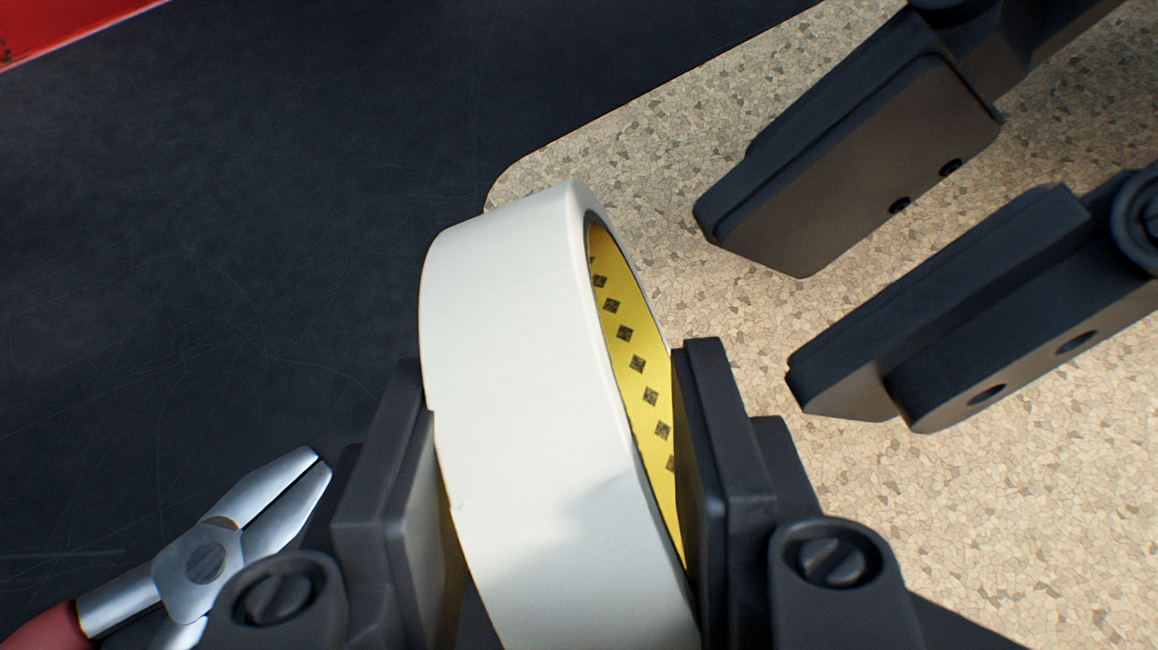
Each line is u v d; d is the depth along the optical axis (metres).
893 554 0.079
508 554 0.102
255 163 0.299
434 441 0.105
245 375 0.261
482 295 0.113
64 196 0.295
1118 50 0.303
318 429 0.252
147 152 0.303
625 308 0.176
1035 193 0.092
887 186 0.123
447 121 0.304
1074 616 0.217
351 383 0.258
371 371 0.260
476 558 0.102
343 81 0.315
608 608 0.101
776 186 0.113
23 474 0.249
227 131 0.306
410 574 0.089
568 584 0.101
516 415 0.103
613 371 0.109
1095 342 0.103
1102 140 0.285
